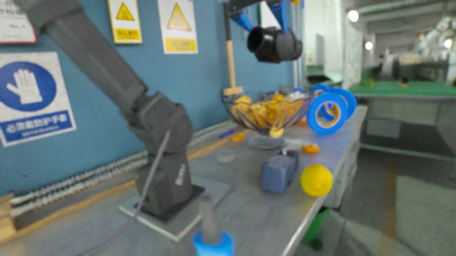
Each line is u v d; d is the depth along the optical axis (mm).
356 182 1673
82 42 185
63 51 196
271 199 314
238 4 412
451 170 1488
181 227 257
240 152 519
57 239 253
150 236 256
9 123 321
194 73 644
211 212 157
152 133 241
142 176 266
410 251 956
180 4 565
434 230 1053
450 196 1303
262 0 367
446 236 998
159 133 247
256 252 218
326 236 962
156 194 268
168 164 282
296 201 301
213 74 710
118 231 248
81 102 411
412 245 988
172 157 285
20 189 342
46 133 367
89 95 422
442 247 940
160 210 276
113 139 476
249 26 470
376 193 1484
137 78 238
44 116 361
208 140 638
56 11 163
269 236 240
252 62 882
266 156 478
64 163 398
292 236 235
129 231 267
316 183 281
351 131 585
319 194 287
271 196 322
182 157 296
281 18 389
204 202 153
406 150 1685
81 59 192
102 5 412
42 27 166
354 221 1241
